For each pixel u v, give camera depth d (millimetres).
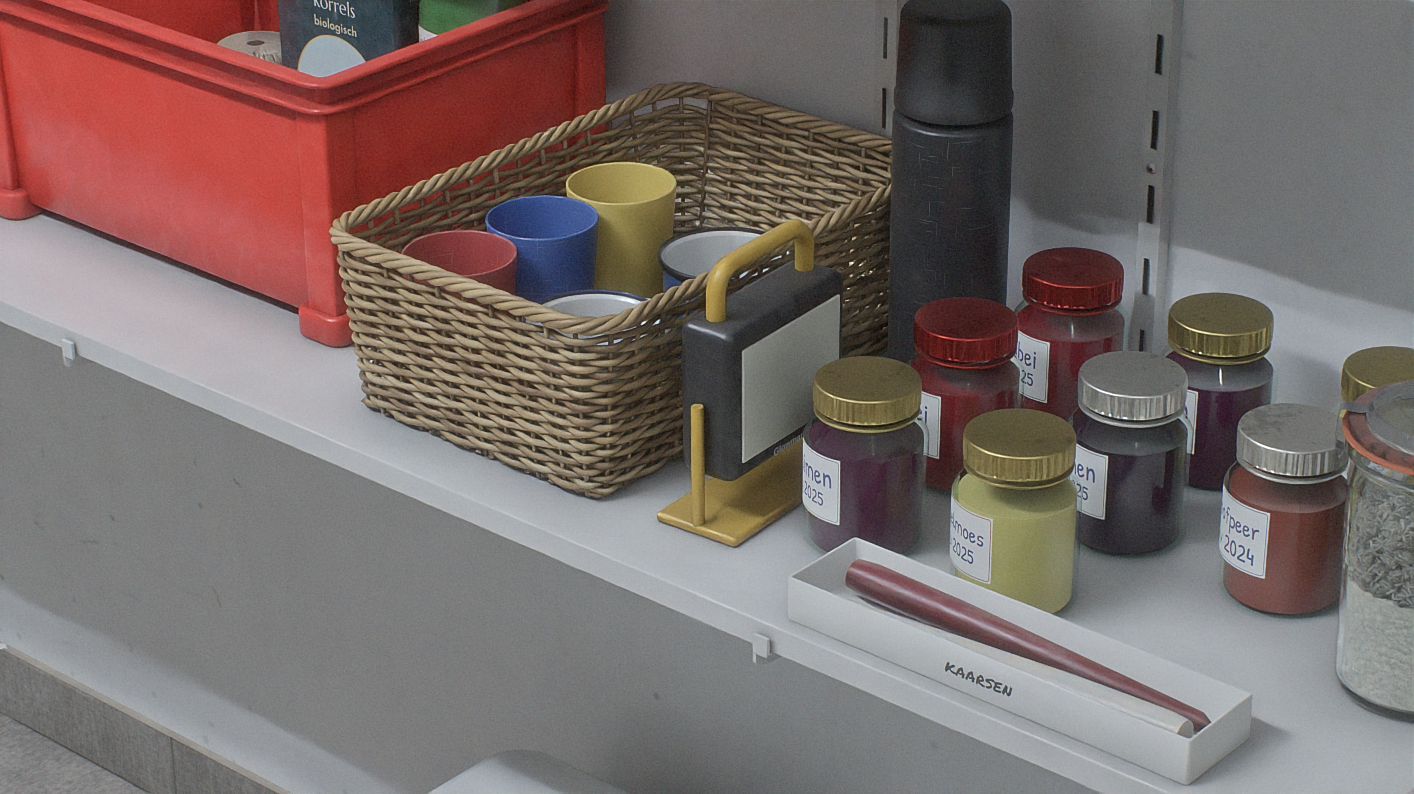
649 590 1875
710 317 1863
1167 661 1724
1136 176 2041
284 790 2923
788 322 1893
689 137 2294
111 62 2217
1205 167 2003
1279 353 2015
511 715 2664
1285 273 1990
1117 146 2043
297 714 2870
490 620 2638
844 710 2393
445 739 2736
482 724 2694
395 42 2299
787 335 1893
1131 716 1673
